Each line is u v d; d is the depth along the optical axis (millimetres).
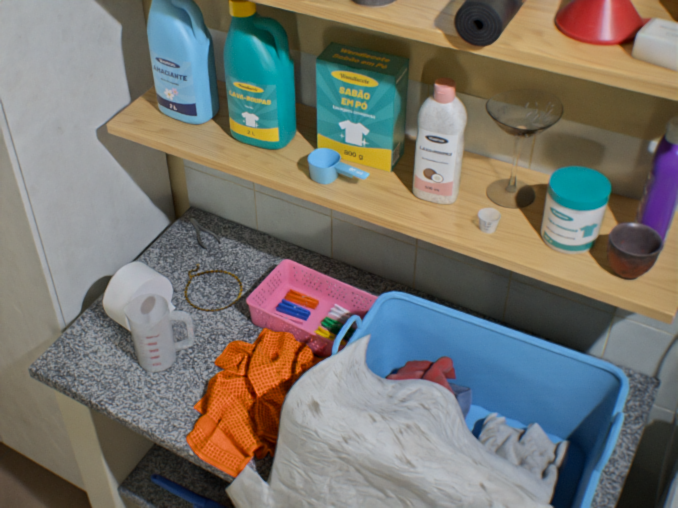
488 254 1453
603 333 1738
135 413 1752
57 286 1946
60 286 1955
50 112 1754
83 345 1898
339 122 1618
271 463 1643
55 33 1697
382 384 1595
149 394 1785
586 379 1534
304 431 1460
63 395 1930
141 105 1859
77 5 1725
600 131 1489
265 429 1659
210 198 2171
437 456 1369
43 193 1811
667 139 1311
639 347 1709
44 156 1779
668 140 1310
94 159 1919
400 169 1632
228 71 1635
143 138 1776
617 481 1563
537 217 1506
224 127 1776
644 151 1466
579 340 1783
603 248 1439
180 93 1744
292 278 1972
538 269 1415
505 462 1521
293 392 1491
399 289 1954
